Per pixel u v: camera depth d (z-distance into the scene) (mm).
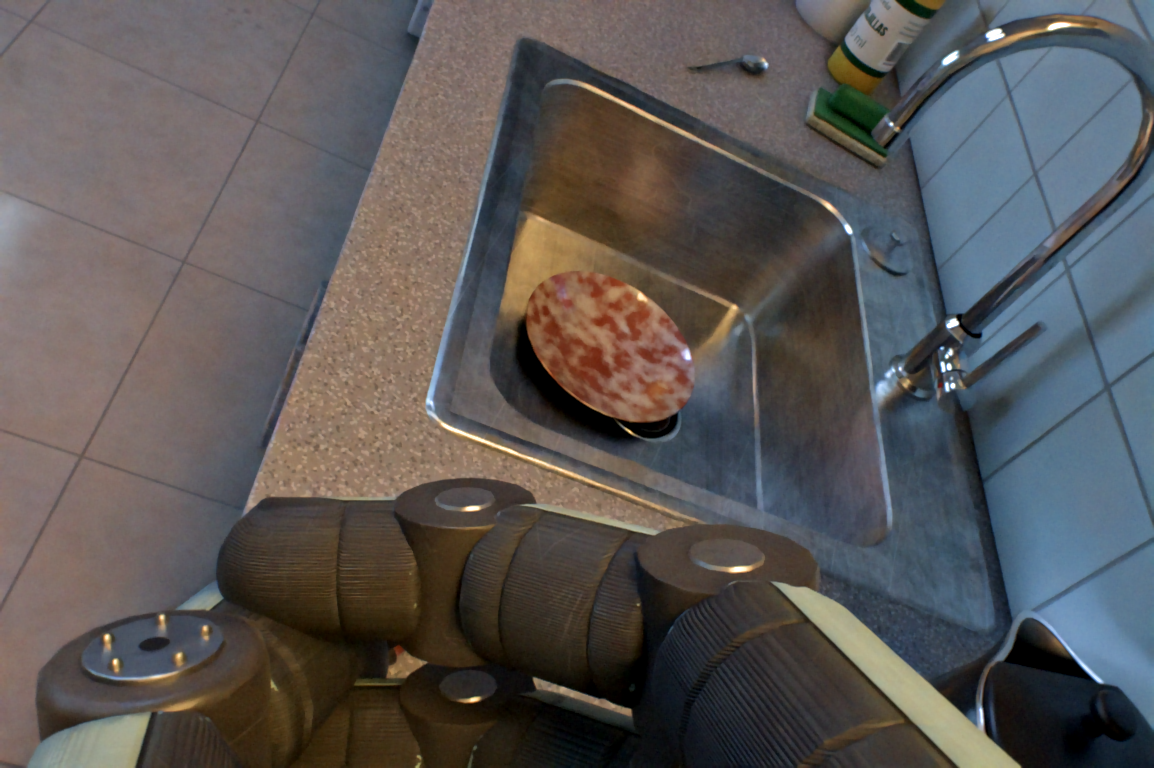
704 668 114
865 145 1265
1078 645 816
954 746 93
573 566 137
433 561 147
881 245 1151
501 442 753
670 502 792
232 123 2164
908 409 1005
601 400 1061
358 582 147
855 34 1337
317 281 2013
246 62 2295
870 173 1263
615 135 1130
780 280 1232
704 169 1152
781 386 1158
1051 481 906
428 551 147
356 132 2321
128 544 1548
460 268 846
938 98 805
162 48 2203
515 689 162
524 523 145
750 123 1205
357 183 2225
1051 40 762
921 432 992
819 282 1176
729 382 1189
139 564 1537
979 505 968
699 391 1156
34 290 1729
